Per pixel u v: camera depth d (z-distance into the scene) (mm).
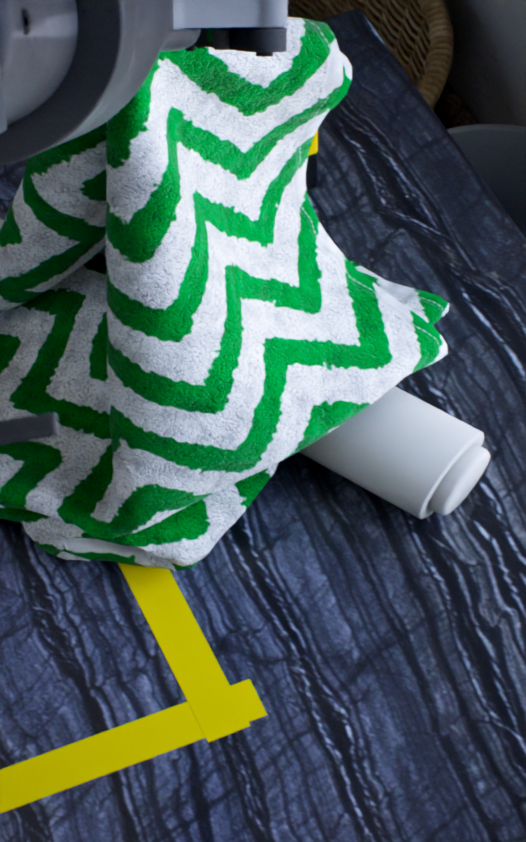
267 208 616
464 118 1584
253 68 535
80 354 689
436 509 655
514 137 1312
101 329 686
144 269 551
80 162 595
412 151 781
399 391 666
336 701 642
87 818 623
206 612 664
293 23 542
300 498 689
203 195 571
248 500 655
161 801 625
